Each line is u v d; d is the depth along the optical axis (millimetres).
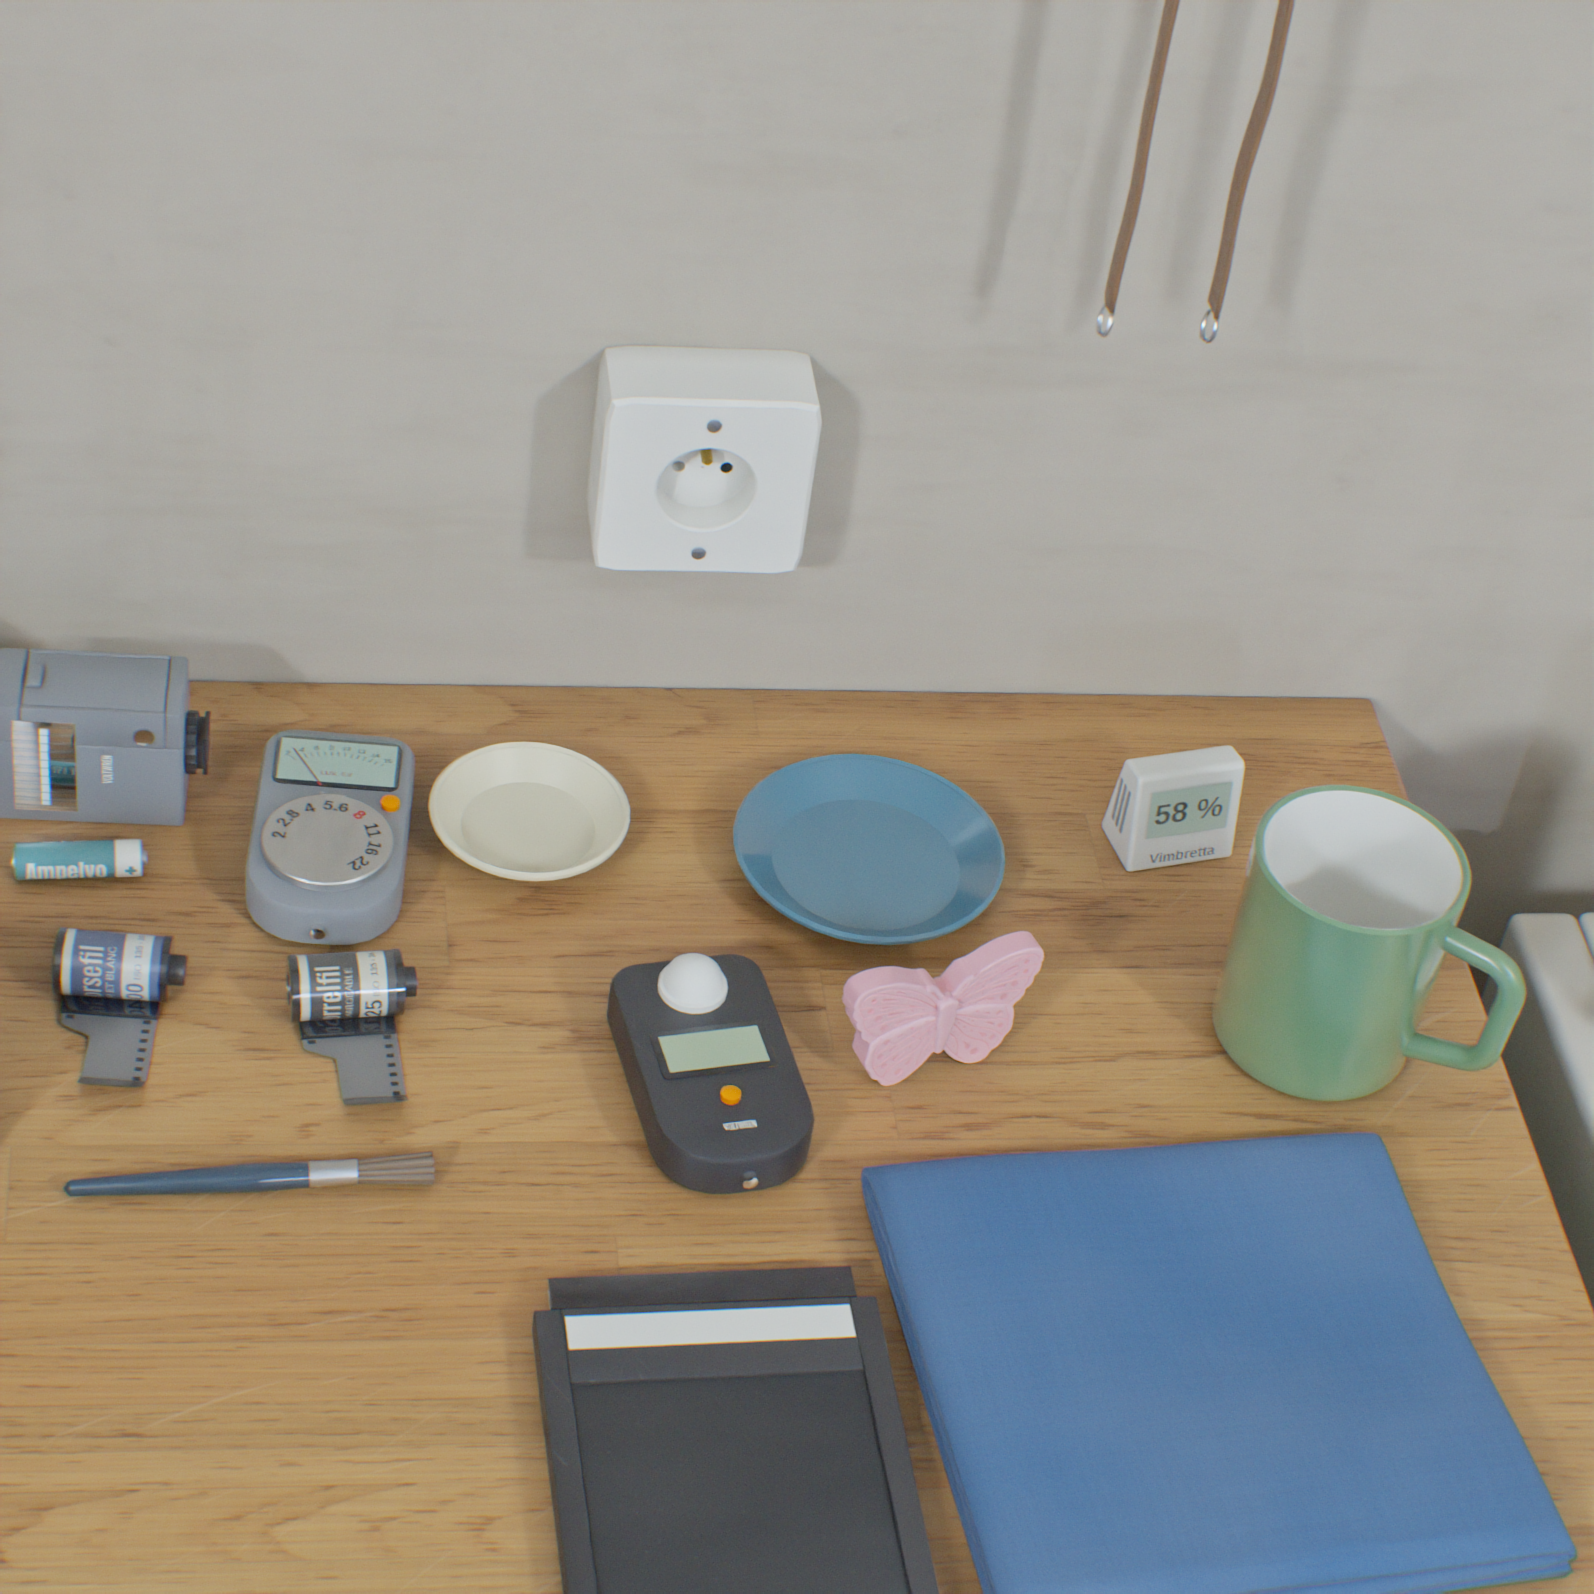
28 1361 1159
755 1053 1274
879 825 1402
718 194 1297
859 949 1353
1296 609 1471
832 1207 1252
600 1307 1191
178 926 1318
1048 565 1438
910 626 1452
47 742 1324
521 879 1340
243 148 1260
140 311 1302
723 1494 1141
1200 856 1412
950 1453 1167
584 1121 1269
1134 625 1466
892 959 1351
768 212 1305
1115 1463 1160
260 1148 1241
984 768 1442
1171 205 1324
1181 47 1277
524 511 1388
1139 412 1389
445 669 1439
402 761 1371
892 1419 1170
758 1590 1114
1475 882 1597
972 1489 1146
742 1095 1259
